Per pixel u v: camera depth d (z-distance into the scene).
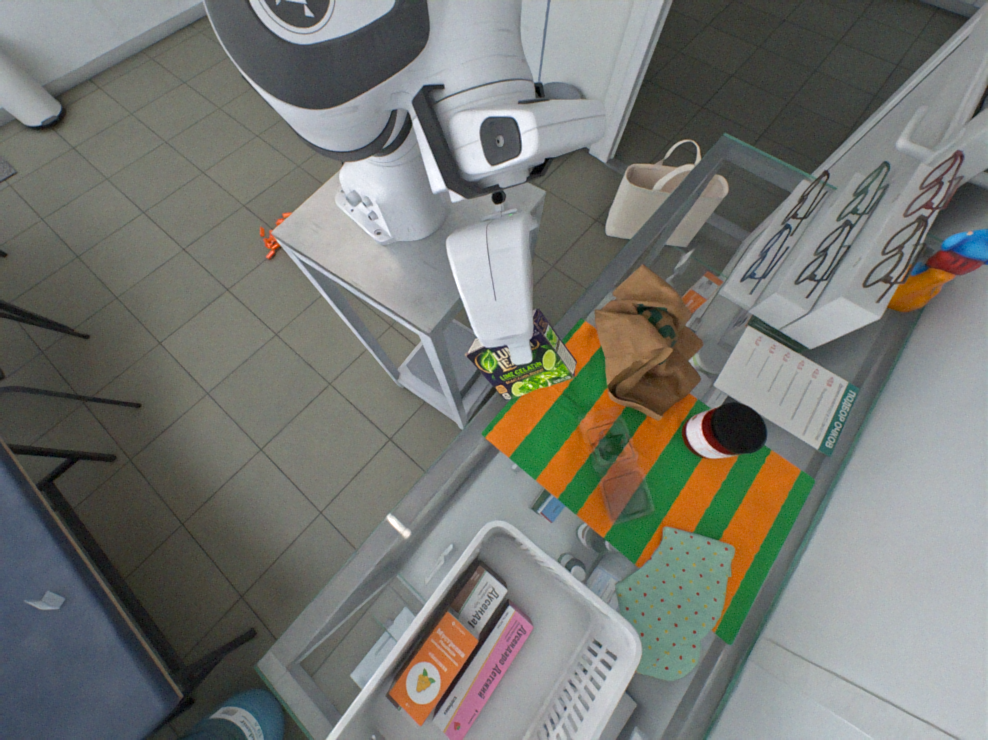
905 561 0.347
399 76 0.197
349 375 1.597
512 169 0.228
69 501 1.425
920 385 0.474
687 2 2.540
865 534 0.399
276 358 1.629
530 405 0.514
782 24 2.442
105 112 2.205
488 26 0.195
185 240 1.863
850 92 2.202
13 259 1.832
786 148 2.046
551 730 0.362
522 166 0.228
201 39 2.448
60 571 0.947
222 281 1.774
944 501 0.354
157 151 2.086
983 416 0.378
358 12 0.168
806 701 0.336
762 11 2.495
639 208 1.642
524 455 0.490
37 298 1.750
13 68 1.959
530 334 0.221
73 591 0.931
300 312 1.709
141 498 1.426
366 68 0.184
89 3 2.143
